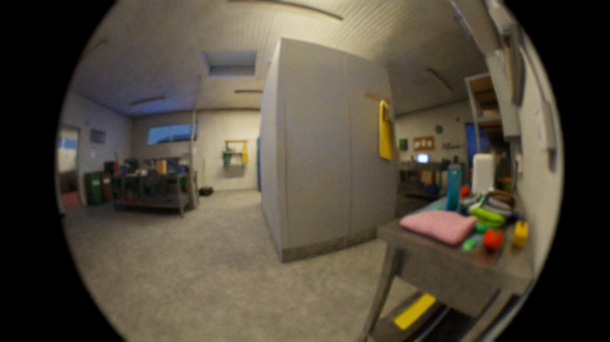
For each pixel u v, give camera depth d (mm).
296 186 1401
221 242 1632
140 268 660
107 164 1990
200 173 4806
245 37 1804
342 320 644
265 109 2203
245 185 5417
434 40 1443
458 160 3697
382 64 2609
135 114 3220
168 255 1065
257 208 3201
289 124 1363
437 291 240
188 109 4403
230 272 1101
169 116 4216
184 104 3899
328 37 1969
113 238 771
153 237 1287
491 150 1387
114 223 1095
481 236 205
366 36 1842
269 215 2052
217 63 2703
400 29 1490
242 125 5314
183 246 1336
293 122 1376
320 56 1452
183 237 1543
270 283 1033
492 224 214
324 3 1240
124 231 1070
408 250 315
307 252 1442
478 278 119
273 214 1656
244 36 1774
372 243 1643
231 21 1374
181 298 605
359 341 427
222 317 581
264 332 536
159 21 750
